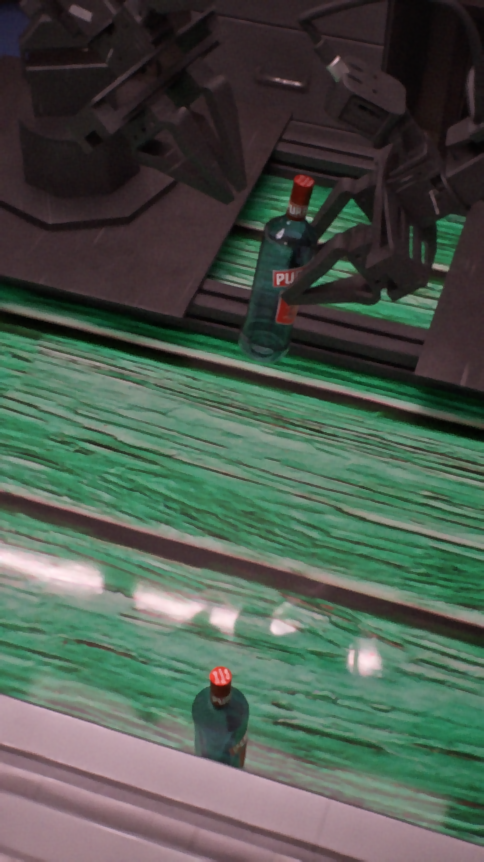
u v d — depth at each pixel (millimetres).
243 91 2431
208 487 1104
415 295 1283
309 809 298
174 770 304
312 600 1023
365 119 776
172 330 1241
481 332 1180
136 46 807
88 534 1066
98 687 965
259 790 301
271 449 1136
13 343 1224
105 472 1113
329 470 1120
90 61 1235
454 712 955
